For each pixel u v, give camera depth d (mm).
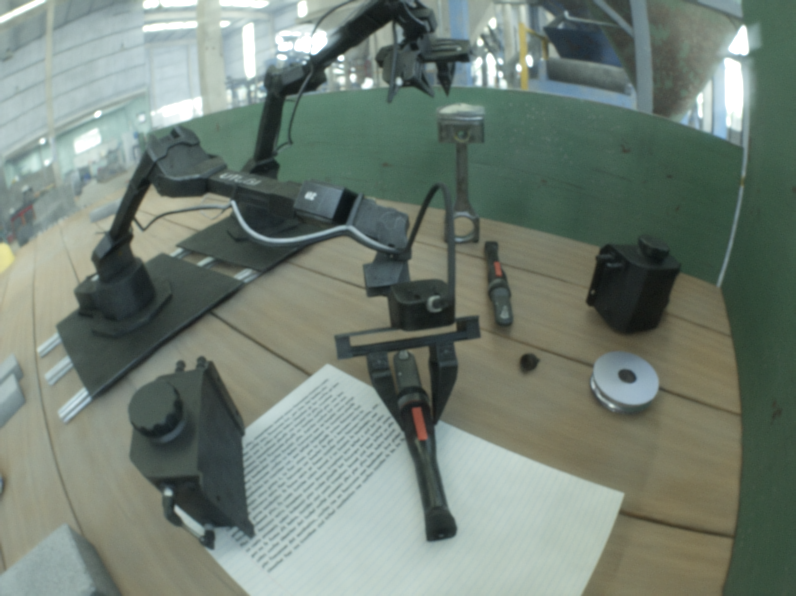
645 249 473
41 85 7908
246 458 382
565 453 366
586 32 2178
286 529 307
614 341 516
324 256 809
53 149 6741
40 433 351
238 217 386
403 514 325
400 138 983
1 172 7611
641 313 499
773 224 326
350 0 424
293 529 308
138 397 265
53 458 319
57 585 124
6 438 310
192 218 1147
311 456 389
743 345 402
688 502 261
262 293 694
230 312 644
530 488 335
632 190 685
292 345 560
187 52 21487
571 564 248
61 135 10200
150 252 933
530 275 697
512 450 381
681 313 555
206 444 279
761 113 325
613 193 718
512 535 291
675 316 552
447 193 272
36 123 8626
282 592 244
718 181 530
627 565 227
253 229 879
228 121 1394
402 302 291
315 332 585
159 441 257
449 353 389
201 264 776
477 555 278
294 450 396
